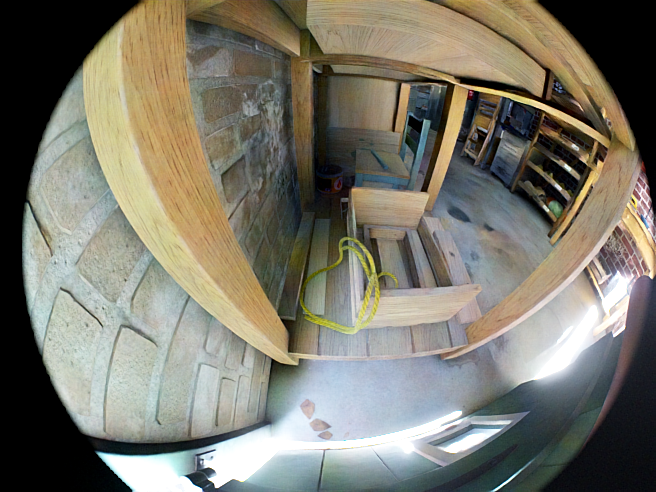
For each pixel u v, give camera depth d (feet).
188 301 0.619
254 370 1.220
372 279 1.074
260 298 0.815
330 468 0.663
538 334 1.632
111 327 0.226
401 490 0.279
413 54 0.843
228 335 0.943
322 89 3.025
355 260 1.314
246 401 0.987
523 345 1.586
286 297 1.527
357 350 1.309
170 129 0.227
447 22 0.359
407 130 2.674
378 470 0.580
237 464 0.789
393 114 3.489
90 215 0.175
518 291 0.844
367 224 2.180
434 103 10.227
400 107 3.232
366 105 3.384
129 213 0.257
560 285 0.510
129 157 0.165
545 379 0.774
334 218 2.377
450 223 3.343
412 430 1.166
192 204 0.354
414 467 0.521
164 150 0.231
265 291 1.619
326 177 3.565
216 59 0.465
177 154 0.271
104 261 0.231
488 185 5.090
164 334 0.457
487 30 0.294
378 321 1.317
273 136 1.474
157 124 0.189
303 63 1.254
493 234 3.210
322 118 3.527
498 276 2.451
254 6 0.295
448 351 1.455
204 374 0.629
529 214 4.133
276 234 1.908
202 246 0.407
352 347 1.326
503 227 3.429
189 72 0.363
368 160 2.753
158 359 0.392
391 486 0.327
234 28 0.343
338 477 0.534
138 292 0.360
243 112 0.910
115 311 0.256
